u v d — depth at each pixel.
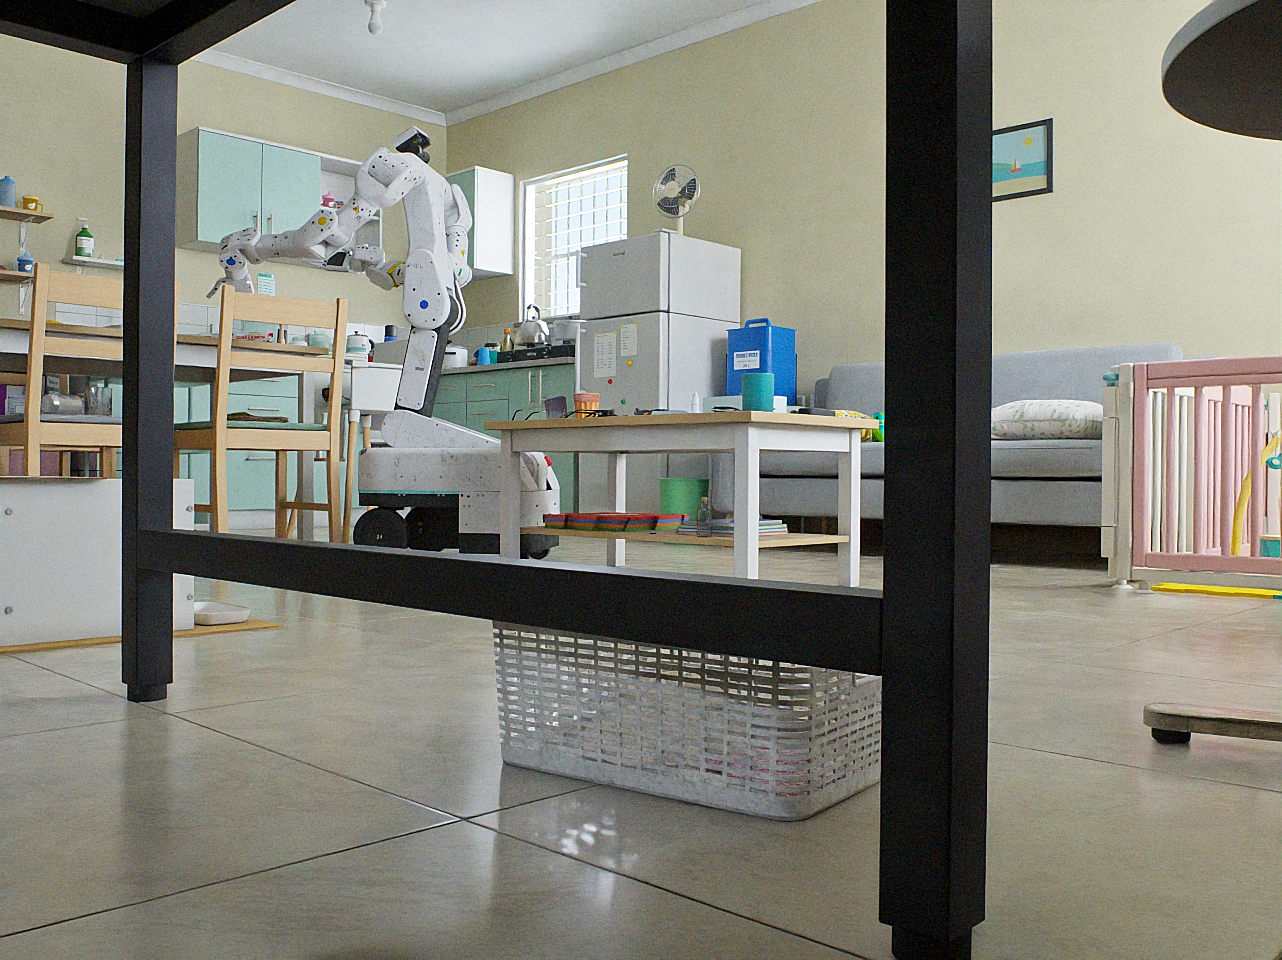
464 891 0.821
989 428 0.714
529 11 5.687
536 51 6.234
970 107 0.694
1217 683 1.663
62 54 5.704
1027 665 1.821
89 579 1.995
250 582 1.262
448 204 4.066
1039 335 4.636
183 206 6.061
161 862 0.872
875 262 5.175
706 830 0.968
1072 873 0.863
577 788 1.096
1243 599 2.814
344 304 3.690
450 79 6.688
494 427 3.342
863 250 5.219
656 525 3.270
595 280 5.577
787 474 4.495
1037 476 3.785
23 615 1.916
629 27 5.887
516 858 0.894
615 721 1.090
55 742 1.251
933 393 0.691
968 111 0.692
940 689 0.687
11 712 1.402
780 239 5.546
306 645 1.979
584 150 6.508
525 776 1.137
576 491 5.757
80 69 5.769
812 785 0.999
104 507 2.012
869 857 0.901
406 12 5.702
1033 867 0.877
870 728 1.089
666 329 5.304
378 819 0.990
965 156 0.689
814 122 5.407
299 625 2.234
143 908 0.779
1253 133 1.435
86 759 1.180
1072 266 4.540
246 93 6.422
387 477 3.652
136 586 1.469
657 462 5.289
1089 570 3.672
